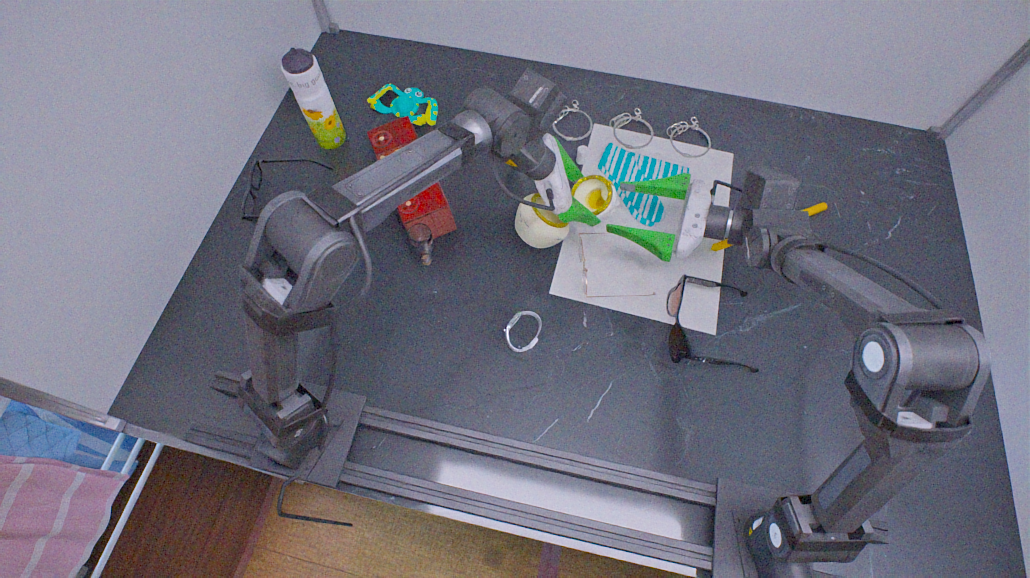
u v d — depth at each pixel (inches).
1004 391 33.37
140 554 58.81
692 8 39.83
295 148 42.51
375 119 44.00
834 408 33.53
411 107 44.08
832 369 34.71
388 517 61.08
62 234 27.36
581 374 34.36
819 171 42.20
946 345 17.15
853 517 21.23
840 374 34.56
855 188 41.49
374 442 32.25
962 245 39.24
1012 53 36.99
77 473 35.65
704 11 39.82
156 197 33.31
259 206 39.93
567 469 30.55
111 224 30.32
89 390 31.08
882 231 39.69
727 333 35.78
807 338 35.68
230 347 34.85
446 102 44.96
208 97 36.05
